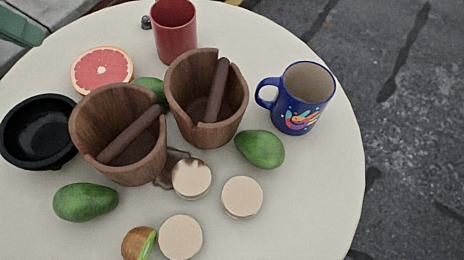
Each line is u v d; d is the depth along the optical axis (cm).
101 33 61.9
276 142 44.8
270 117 53.1
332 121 53.3
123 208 45.6
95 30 62.2
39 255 42.4
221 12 65.3
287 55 60.1
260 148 44.4
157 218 45.0
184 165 46.5
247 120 53.0
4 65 103.4
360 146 51.1
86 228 44.2
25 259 42.1
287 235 44.3
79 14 118.6
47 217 44.8
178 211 45.6
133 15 64.4
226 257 42.7
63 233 43.8
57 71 57.2
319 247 43.6
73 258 42.3
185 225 42.4
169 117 53.0
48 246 42.9
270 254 43.0
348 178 48.5
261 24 63.9
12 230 43.9
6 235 43.5
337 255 43.1
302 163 49.5
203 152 50.1
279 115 49.1
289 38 62.2
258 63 59.0
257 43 61.4
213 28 63.1
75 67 52.3
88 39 61.1
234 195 44.5
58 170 48.2
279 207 46.1
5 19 37.7
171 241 41.4
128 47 60.3
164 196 46.6
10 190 46.6
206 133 43.2
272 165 44.7
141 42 60.9
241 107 43.0
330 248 43.5
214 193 46.9
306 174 48.6
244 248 43.3
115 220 44.8
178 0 53.7
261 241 43.8
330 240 44.0
